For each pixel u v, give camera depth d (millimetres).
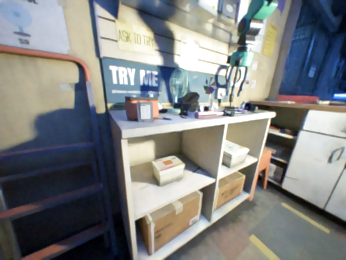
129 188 460
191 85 962
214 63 1034
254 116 766
